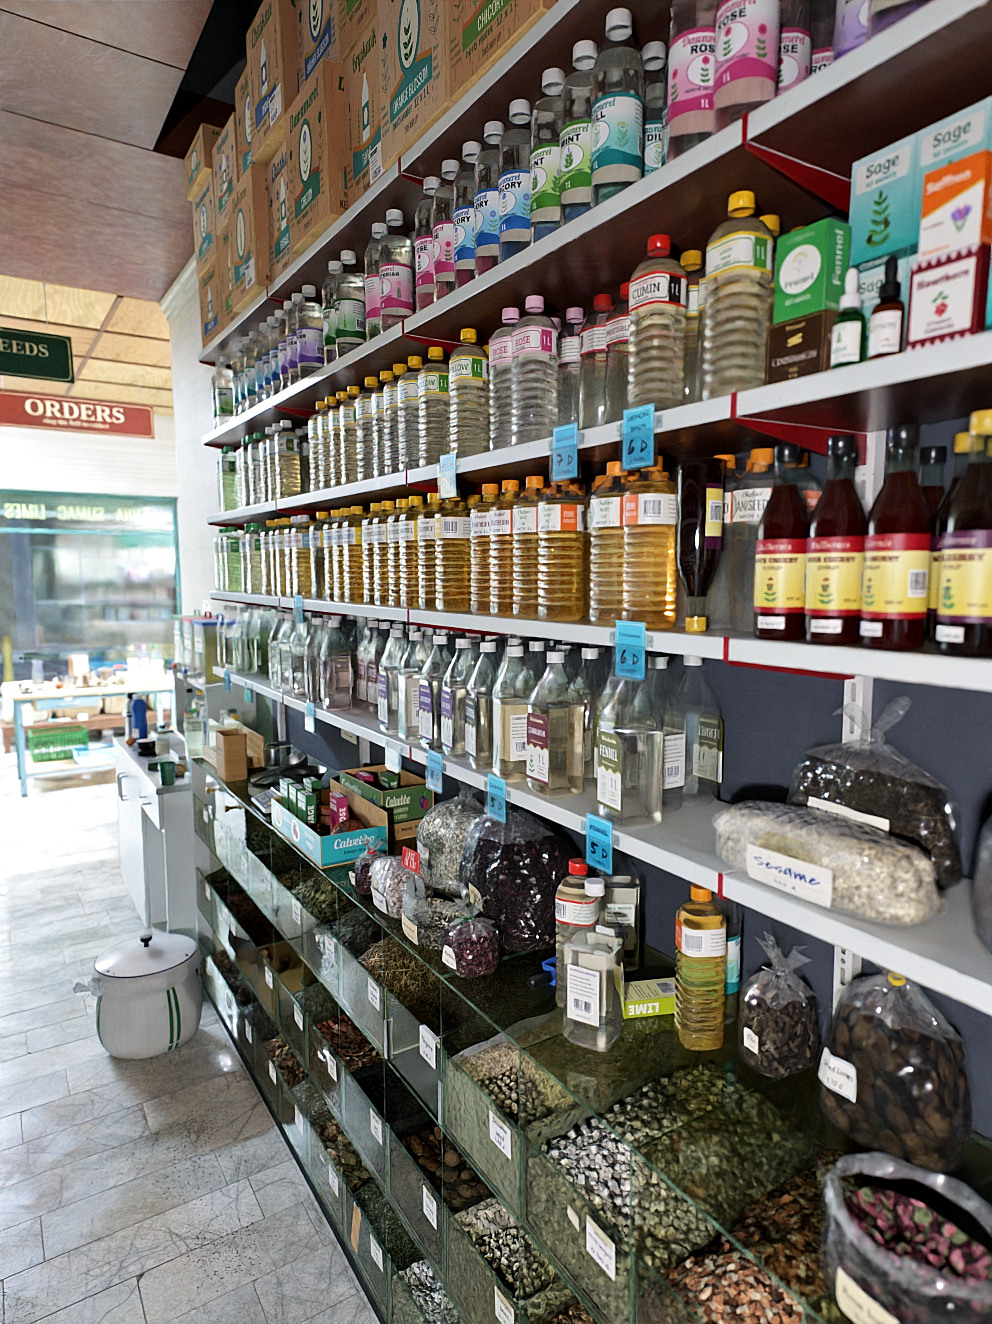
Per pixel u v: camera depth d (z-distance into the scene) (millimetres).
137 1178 2460
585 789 1569
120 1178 2462
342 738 3155
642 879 1732
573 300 1618
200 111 3410
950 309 846
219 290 3152
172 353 5194
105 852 5230
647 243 1341
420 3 1658
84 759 6894
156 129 3171
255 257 2604
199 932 3519
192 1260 2175
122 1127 2678
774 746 1419
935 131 934
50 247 4333
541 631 1462
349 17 2003
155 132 3193
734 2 1052
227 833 3113
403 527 1933
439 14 1599
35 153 3369
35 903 4452
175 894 3542
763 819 1103
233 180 2883
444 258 1710
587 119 1328
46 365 4909
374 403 2044
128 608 20708
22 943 3984
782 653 1025
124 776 4144
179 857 3536
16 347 4825
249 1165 2502
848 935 973
